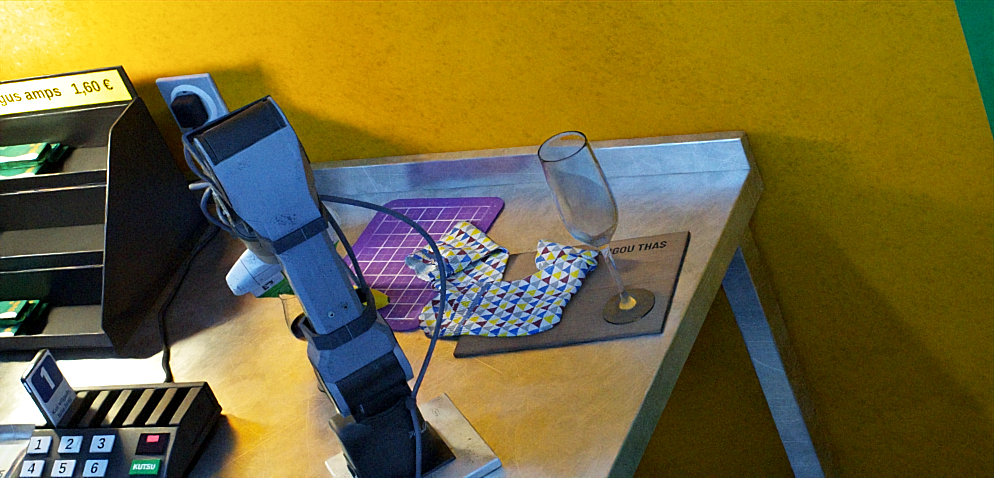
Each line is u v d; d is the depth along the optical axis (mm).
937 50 2216
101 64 2699
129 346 2553
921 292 2444
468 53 2460
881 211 2387
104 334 2532
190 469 2304
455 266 2418
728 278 2438
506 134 2522
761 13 2270
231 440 2321
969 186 2318
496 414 2192
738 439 2721
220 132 1916
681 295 2245
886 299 2471
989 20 2153
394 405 2092
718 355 2634
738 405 2680
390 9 2460
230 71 2622
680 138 2410
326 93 2586
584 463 2080
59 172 2678
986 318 2433
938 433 2582
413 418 2107
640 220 2385
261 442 2298
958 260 2392
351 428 2098
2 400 2557
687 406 2715
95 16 2646
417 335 2357
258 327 2485
